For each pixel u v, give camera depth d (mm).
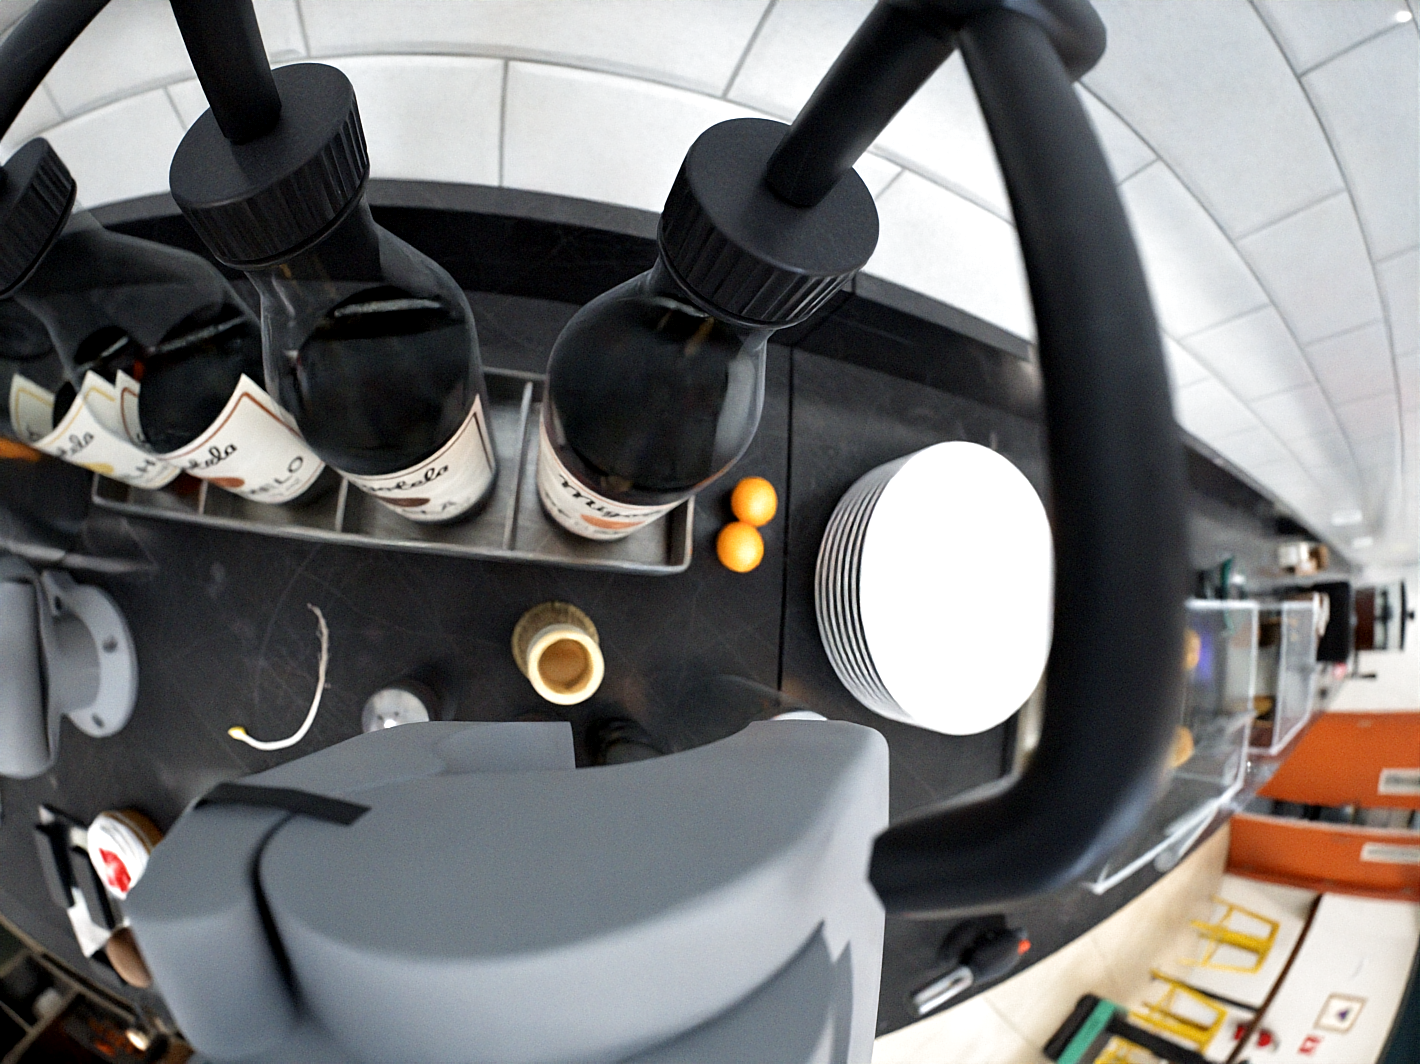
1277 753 785
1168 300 274
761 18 150
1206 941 2276
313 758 59
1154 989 2010
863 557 311
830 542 355
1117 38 112
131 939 125
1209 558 628
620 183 257
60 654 150
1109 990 1791
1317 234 146
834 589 344
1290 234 161
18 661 109
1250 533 731
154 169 155
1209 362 332
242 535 260
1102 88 141
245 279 267
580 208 264
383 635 286
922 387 439
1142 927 1903
